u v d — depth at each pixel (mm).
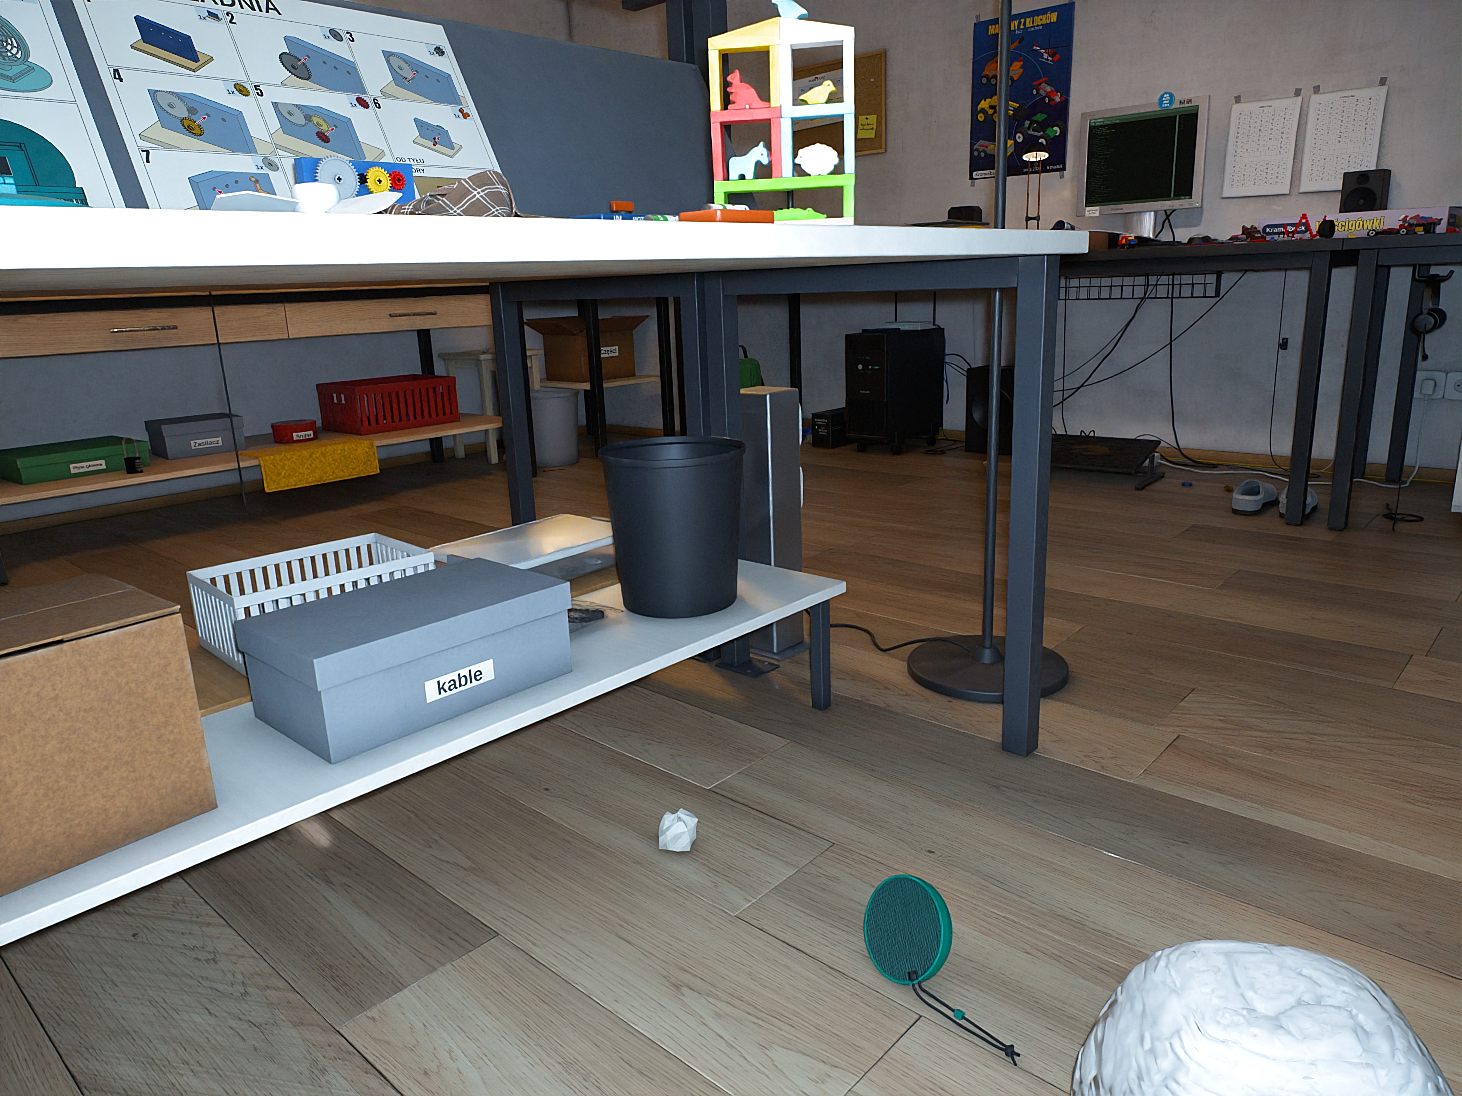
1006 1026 939
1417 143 2987
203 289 1429
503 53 1303
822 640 1610
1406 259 2378
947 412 4265
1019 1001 971
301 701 1061
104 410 3333
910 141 4112
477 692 1165
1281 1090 622
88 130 914
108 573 2659
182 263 509
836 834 1275
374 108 1135
